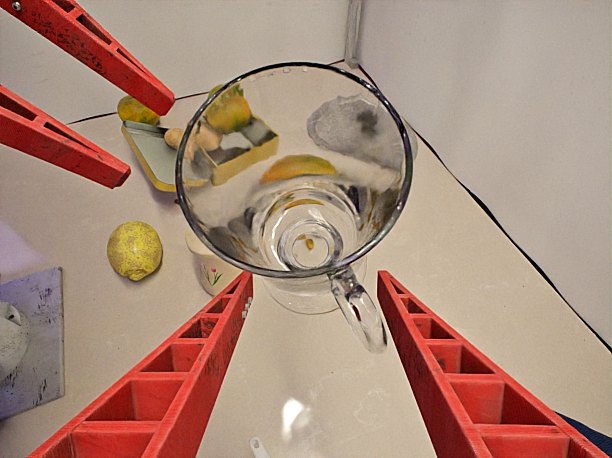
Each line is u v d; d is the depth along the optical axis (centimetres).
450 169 72.6
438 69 68.1
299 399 49.1
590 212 49.7
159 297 57.7
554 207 54.3
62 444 7.0
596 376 50.6
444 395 8.0
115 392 8.3
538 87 51.2
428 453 45.5
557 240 55.7
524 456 7.0
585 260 52.1
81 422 7.4
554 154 51.7
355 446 45.9
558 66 47.8
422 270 60.2
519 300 57.1
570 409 48.3
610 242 48.0
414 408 48.4
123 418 8.5
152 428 7.2
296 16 84.0
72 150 12.9
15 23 66.2
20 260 61.8
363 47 90.9
